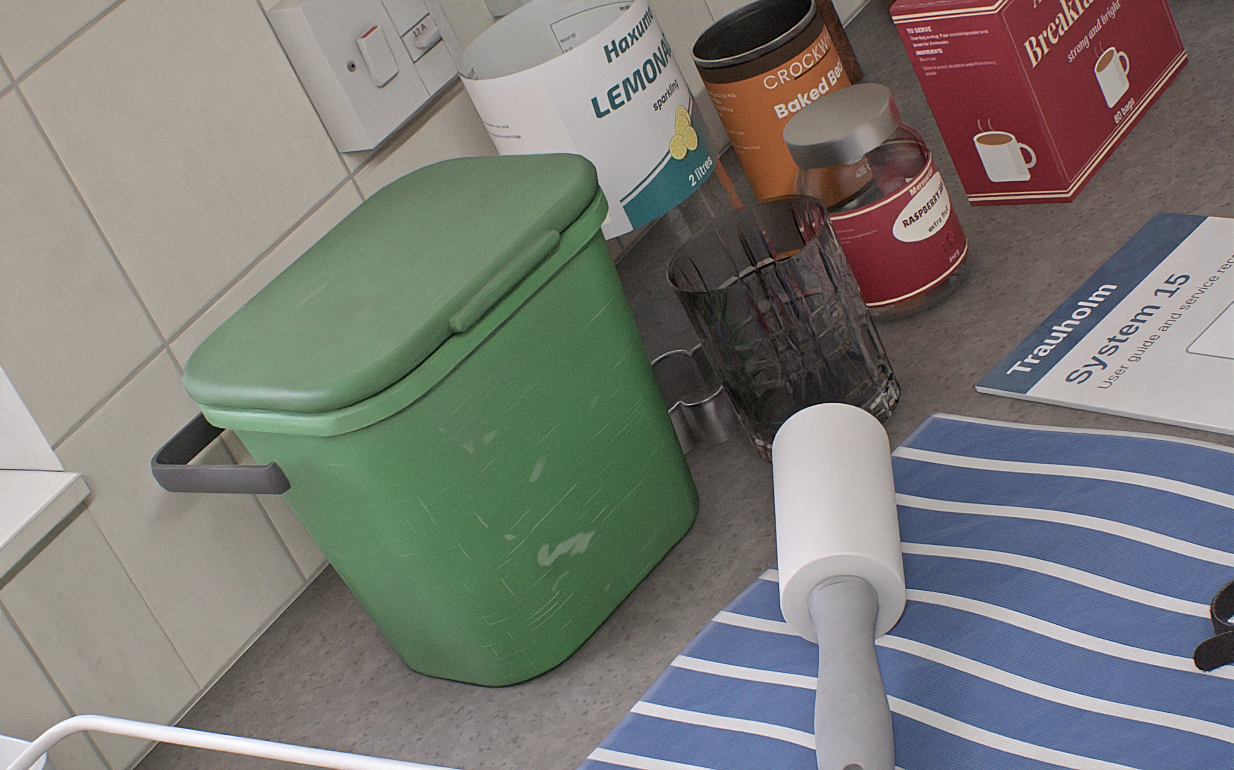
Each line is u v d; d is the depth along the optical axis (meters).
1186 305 1.173
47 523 1.195
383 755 1.156
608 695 1.117
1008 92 1.296
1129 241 1.247
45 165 1.213
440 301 1.082
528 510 1.125
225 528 1.291
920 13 1.299
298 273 1.183
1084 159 1.324
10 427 1.225
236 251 1.297
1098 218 1.290
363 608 1.281
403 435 1.078
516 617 1.134
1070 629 1.010
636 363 1.168
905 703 1.017
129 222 1.249
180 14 1.272
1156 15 1.373
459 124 1.412
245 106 1.302
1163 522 1.043
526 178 1.158
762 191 1.432
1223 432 1.078
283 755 0.946
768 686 1.069
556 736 1.108
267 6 1.313
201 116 1.281
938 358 1.241
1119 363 1.156
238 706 1.251
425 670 1.190
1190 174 1.287
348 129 1.330
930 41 1.307
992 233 1.327
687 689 1.092
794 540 1.054
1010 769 0.953
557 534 1.140
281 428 1.094
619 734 1.085
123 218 1.246
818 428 1.100
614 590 1.169
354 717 1.195
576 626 1.154
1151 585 1.011
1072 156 1.316
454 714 1.159
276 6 1.311
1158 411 1.109
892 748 0.974
